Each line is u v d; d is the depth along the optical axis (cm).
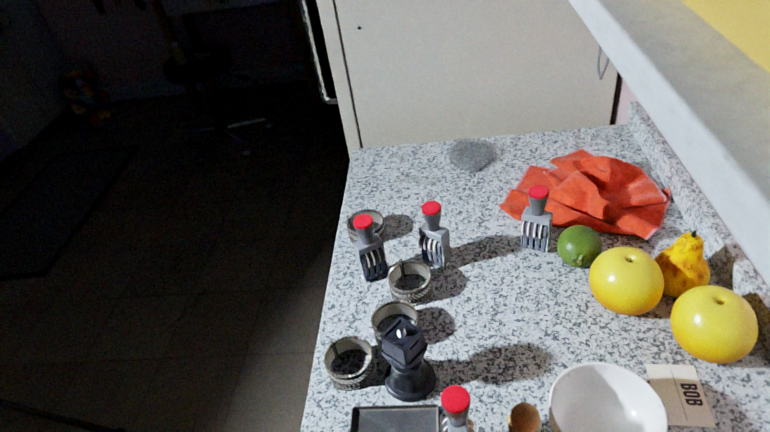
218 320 194.7
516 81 115.5
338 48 113.0
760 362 64.4
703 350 62.2
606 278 69.6
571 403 62.8
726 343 60.6
